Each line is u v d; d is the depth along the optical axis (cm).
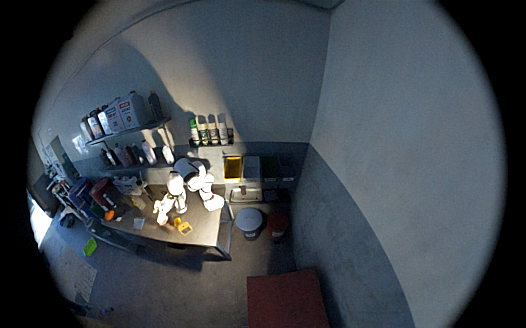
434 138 17.4
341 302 49.3
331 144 78.3
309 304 52.5
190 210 110.8
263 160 120.1
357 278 44.3
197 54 57.1
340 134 67.7
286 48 62.0
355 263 48.9
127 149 76.4
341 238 64.8
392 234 32.0
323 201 90.2
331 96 71.0
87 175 91.9
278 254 158.3
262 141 108.5
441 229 13.6
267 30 53.0
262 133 103.6
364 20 25.1
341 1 26.7
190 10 34.2
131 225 81.5
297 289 61.3
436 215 16.3
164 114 79.0
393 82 27.4
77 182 73.7
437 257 11.9
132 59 42.3
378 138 40.9
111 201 85.4
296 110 92.9
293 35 55.7
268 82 77.4
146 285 87.4
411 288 16.0
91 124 45.7
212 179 103.1
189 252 144.9
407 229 26.0
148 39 37.9
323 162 90.2
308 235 114.8
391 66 25.4
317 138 97.5
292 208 172.0
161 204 74.9
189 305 87.7
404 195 29.3
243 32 52.5
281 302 54.6
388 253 31.6
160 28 36.1
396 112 30.0
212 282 118.3
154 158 90.1
